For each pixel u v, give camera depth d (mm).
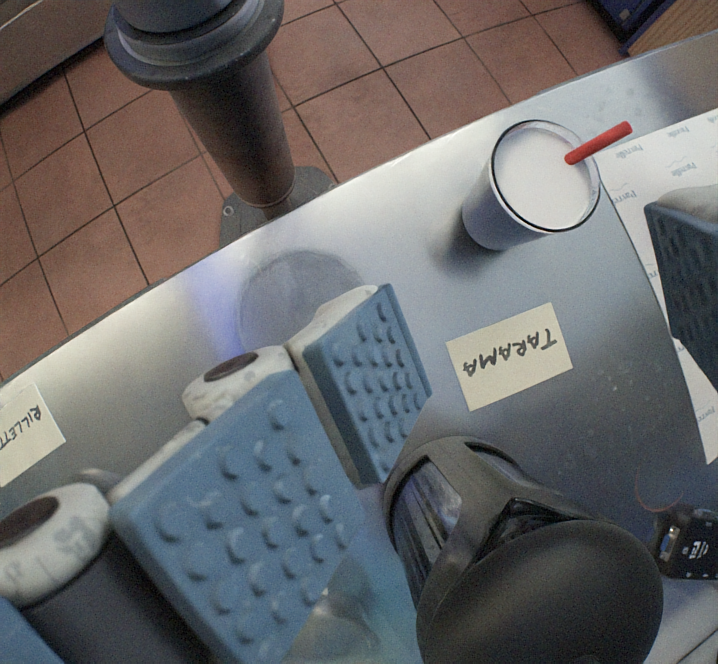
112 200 1218
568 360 336
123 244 1213
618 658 128
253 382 52
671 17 1033
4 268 1190
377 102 1269
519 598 135
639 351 341
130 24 308
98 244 1210
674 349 343
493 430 332
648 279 345
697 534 311
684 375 341
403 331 79
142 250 1215
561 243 342
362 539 323
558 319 339
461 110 1281
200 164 1236
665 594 332
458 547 171
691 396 340
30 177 1208
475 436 331
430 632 149
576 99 351
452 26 1297
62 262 1201
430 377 332
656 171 337
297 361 58
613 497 334
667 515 336
